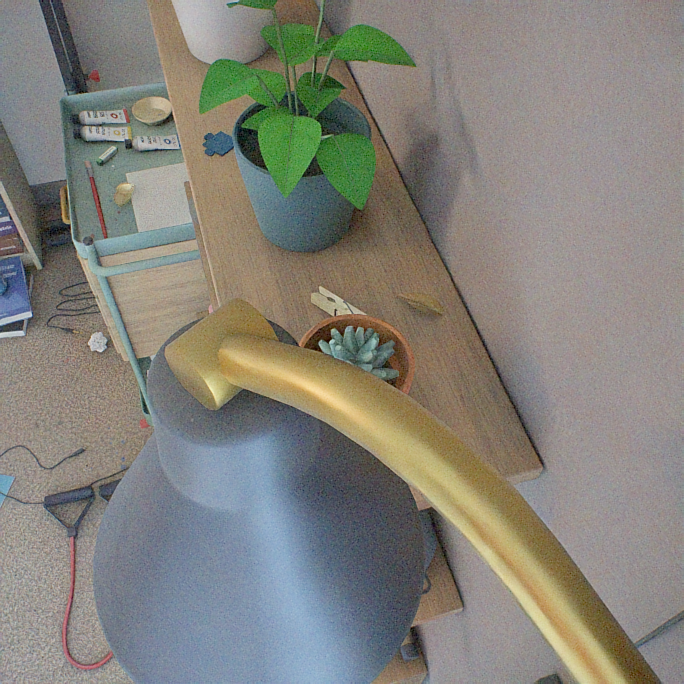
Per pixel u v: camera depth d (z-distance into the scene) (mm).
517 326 502
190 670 239
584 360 421
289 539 211
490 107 470
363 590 242
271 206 568
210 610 222
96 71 2041
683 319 326
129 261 1391
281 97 528
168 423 178
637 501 398
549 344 461
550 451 493
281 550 212
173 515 210
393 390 136
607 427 412
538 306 464
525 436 518
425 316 580
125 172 1496
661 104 310
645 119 322
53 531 1811
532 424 513
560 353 449
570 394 447
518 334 503
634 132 332
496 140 472
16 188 2195
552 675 565
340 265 610
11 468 1910
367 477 245
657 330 347
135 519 230
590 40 349
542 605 125
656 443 368
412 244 626
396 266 611
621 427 398
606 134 353
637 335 364
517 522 124
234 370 163
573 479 468
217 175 673
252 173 546
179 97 741
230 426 177
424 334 570
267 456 184
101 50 2125
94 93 1588
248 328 173
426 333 570
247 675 236
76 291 2268
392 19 616
